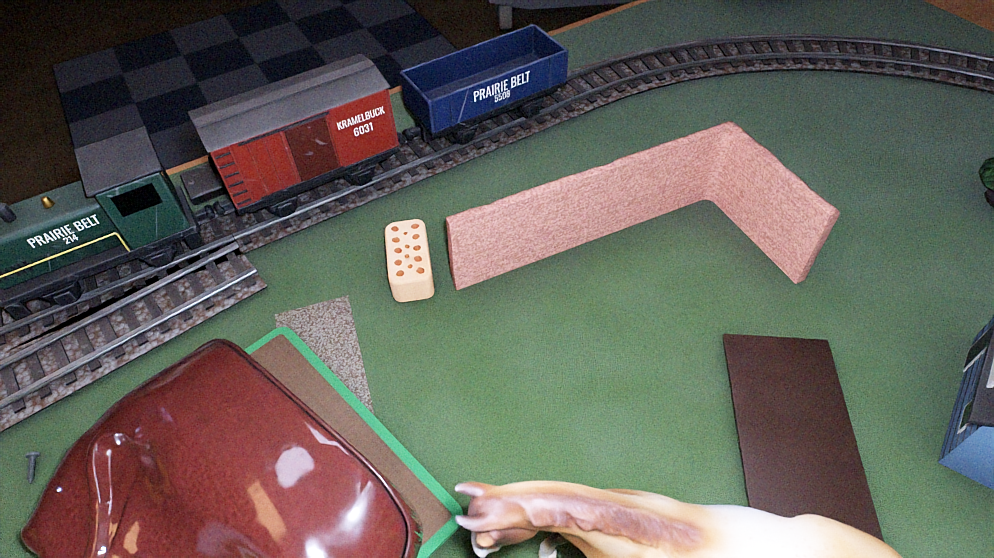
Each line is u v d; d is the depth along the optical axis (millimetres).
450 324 467
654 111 619
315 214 540
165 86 2052
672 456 396
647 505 247
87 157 447
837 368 430
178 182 582
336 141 497
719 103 623
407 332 464
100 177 433
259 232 529
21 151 1876
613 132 601
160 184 445
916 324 450
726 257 497
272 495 299
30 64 2186
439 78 573
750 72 652
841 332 448
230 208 517
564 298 478
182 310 474
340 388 433
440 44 2141
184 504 311
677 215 528
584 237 507
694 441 401
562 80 579
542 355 447
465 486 235
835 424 397
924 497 373
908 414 406
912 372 426
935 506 369
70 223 440
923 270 480
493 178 567
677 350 444
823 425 397
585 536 236
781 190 457
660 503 252
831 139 581
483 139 590
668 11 738
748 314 461
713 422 409
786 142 581
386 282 496
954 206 521
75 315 481
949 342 439
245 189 483
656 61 664
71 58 2199
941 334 443
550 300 477
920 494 374
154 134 1891
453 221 434
